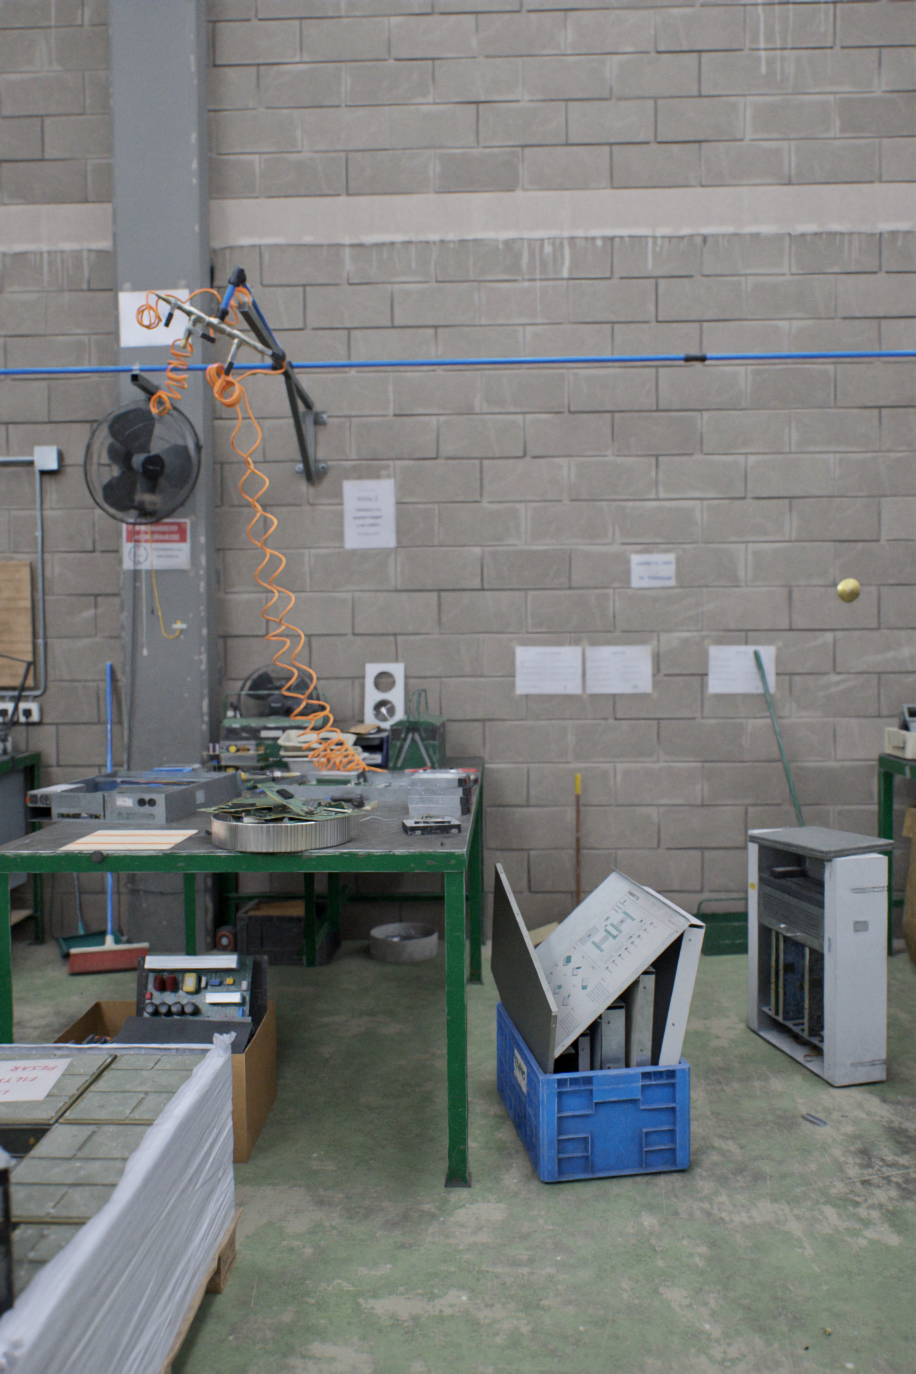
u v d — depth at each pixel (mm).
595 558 4949
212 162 4937
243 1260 2418
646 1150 2796
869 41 4812
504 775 5002
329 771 4071
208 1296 2284
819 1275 2335
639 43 4849
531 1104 2890
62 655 5054
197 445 4630
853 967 3301
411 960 4676
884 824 4671
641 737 4974
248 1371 2044
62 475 5021
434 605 4982
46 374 5002
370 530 4975
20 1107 2111
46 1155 1910
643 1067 2784
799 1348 2093
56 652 5056
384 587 4991
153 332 4765
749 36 4829
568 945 3244
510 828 5011
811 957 3467
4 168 4971
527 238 4897
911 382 4866
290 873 5056
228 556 5009
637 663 4957
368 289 4936
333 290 4942
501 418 4936
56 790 3266
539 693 4979
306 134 4919
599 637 4961
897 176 4831
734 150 4851
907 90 4816
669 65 4849
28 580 5012
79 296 4982
